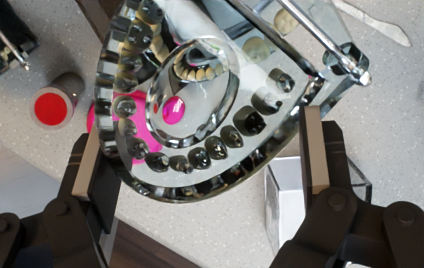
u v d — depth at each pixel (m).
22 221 0.158
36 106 0.386
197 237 0.510
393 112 0.482
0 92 0.455
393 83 0.473
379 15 0.453
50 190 1.107
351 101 0.476
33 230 0.155
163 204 0.497
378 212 0.143
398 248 0.128
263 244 0.517
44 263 0.157
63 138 0.472
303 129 0.165
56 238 0.145
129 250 1.521
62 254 0.141
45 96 0.384
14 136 0.469
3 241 0.147
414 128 0.488
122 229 1.498
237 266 0.523
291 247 0.128
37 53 0.447
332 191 0.144
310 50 0.460
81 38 0.445
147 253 1.527
